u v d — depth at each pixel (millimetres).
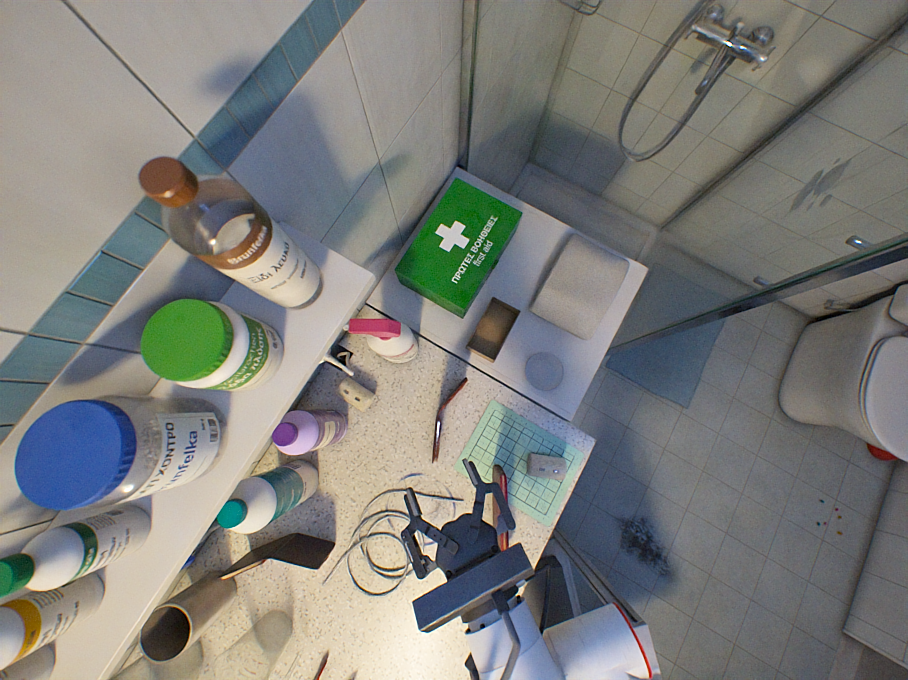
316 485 736
